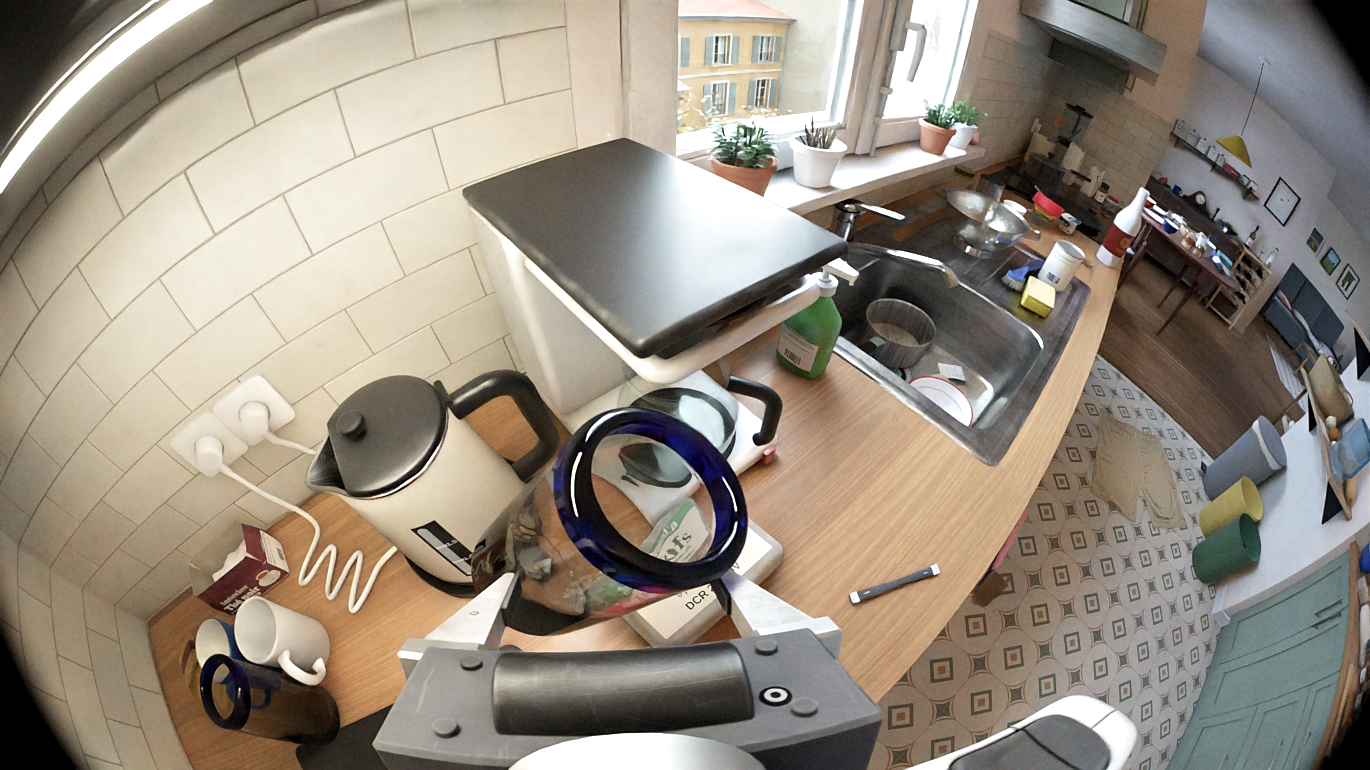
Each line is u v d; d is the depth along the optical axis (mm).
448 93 303
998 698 976
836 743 74
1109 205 1302
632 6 335
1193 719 653
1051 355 678
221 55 125
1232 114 1445
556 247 278
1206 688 721
